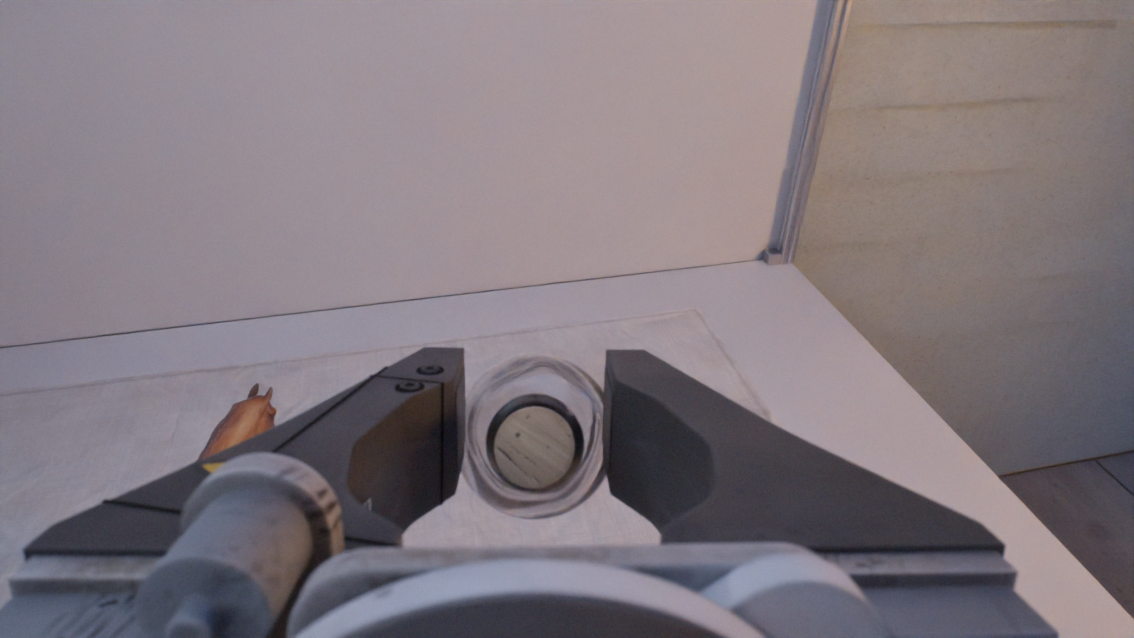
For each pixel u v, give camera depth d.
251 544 0.064
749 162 0.900
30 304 0.776
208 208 0.764
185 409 0.717
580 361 0.796
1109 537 1.541
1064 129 1.112
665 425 0.125
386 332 0.836
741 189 0.920
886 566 0.080
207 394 0.737
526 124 0.798
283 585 0.065
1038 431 1.589
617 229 0.909
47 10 0.626
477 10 0.716
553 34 0.748
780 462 0.104
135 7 0.641
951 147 1.081
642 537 0.598
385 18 0.699
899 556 0.082
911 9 0.933
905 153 1.068
